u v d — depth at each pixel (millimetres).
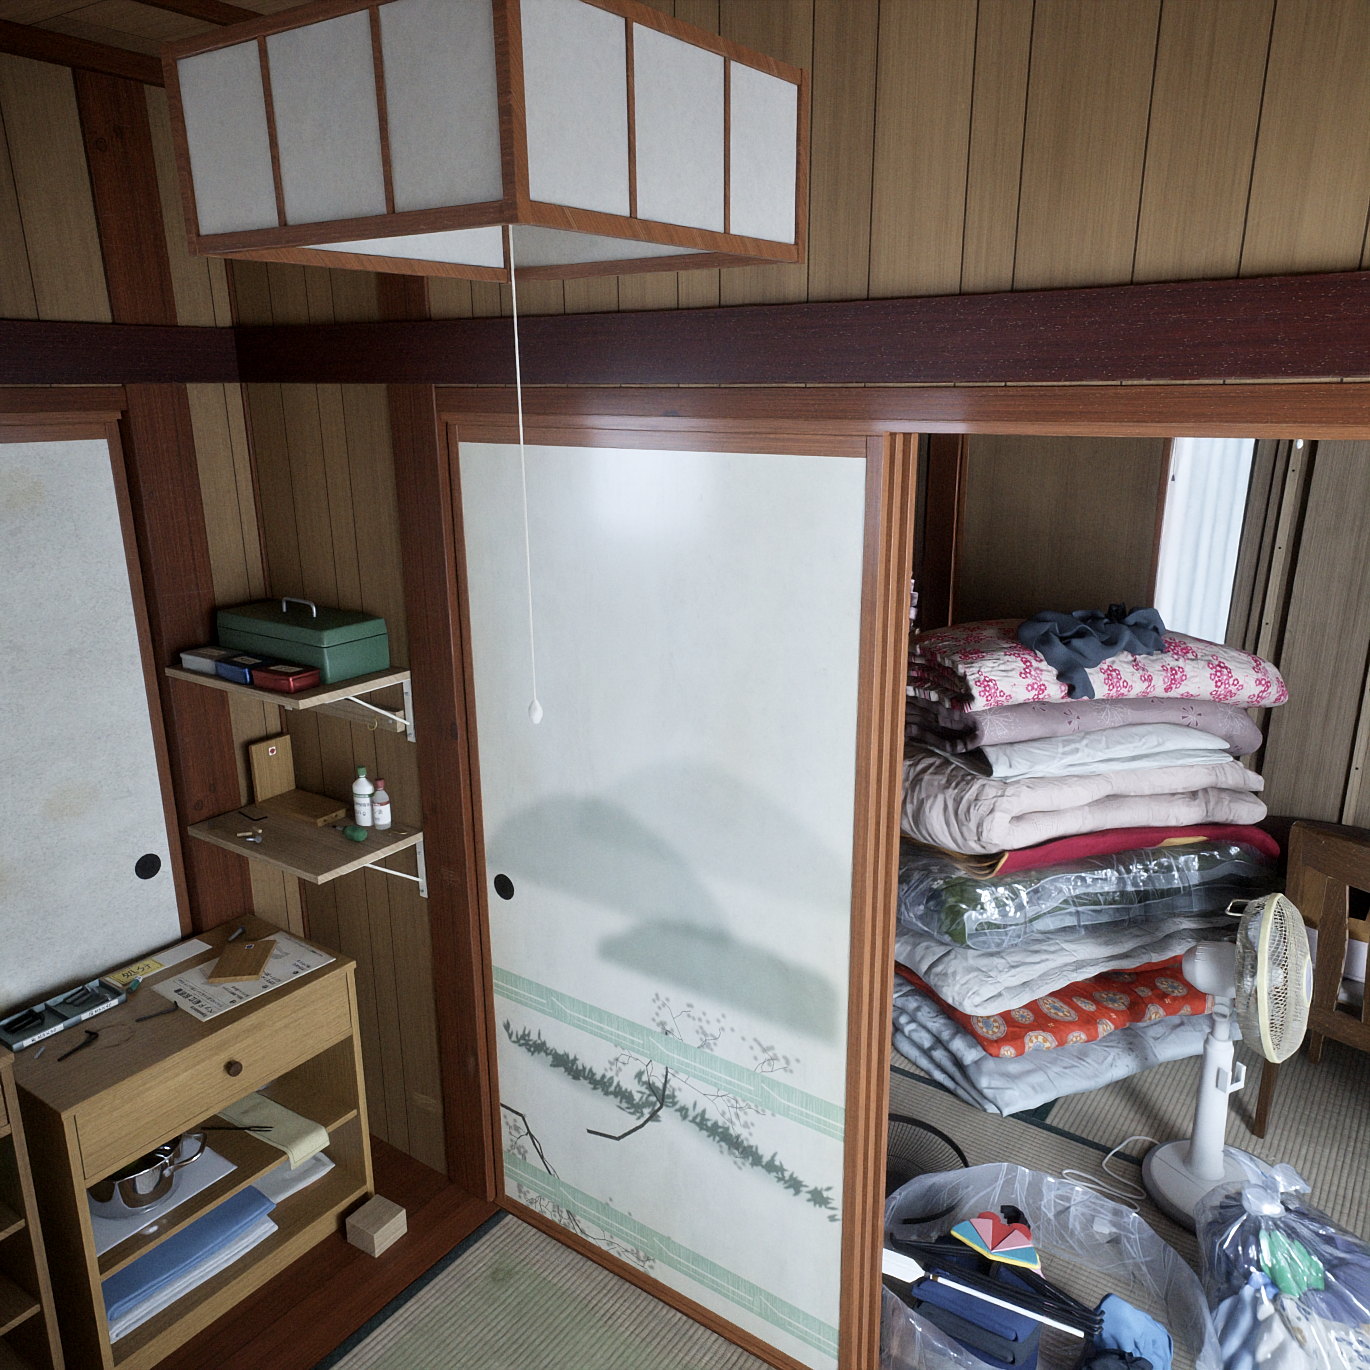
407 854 2459
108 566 2272
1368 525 3318
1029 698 2816
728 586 1818
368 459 2235
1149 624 2964
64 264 2094
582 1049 2290
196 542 2372
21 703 2177
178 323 2281
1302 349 1252
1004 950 2899
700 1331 2223
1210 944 2481
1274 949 2298
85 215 2112
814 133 1544
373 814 2432
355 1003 2421
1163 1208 2517
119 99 2125
